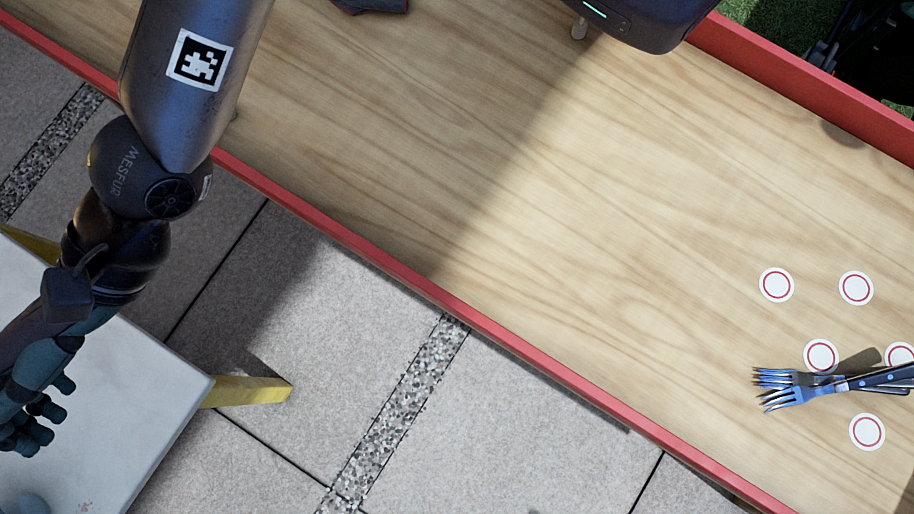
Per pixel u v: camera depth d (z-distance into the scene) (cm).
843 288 84.8
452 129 89.7
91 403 83.9
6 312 86.5
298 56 92.1
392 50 92.2
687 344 83.4
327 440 137.0
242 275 144.5
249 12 36.1
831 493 79.5
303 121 90.0
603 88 90.9
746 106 90.3
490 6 93.7
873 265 85.5
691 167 88.4
